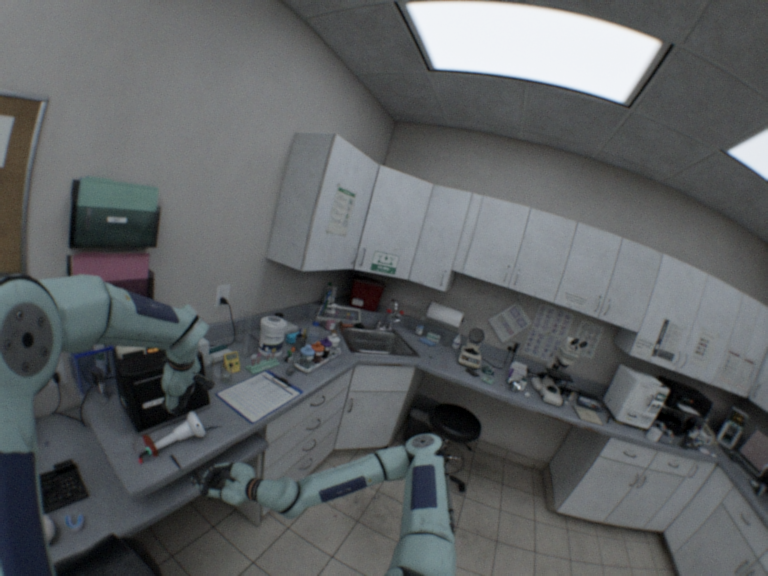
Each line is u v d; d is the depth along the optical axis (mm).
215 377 1046
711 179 993
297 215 1414
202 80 817
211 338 1293
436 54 1212
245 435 832
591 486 1339
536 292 1718
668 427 1251
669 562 759
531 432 2063
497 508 1588
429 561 284
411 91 1695
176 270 1036
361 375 1682
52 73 313
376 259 1949
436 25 974
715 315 1136
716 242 1284
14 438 72
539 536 1321
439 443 608
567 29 704
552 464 1923
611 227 1709
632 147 1280
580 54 809
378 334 2157
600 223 1744
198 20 657
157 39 572
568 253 1609
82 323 177
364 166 1621
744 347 988
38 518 62
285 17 974
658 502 1086
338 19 1038
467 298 2229
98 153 589
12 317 90
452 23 931
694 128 754
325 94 1464
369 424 1826
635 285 1425
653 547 970
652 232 1562
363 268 1934
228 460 818
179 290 1076
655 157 1223
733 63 280
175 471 568
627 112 1005
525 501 1663
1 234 337
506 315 2091
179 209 965
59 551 195
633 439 1209
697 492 983
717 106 517
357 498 1523
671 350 1314
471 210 1870
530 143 1899
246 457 867
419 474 503
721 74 368
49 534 198
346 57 1406
